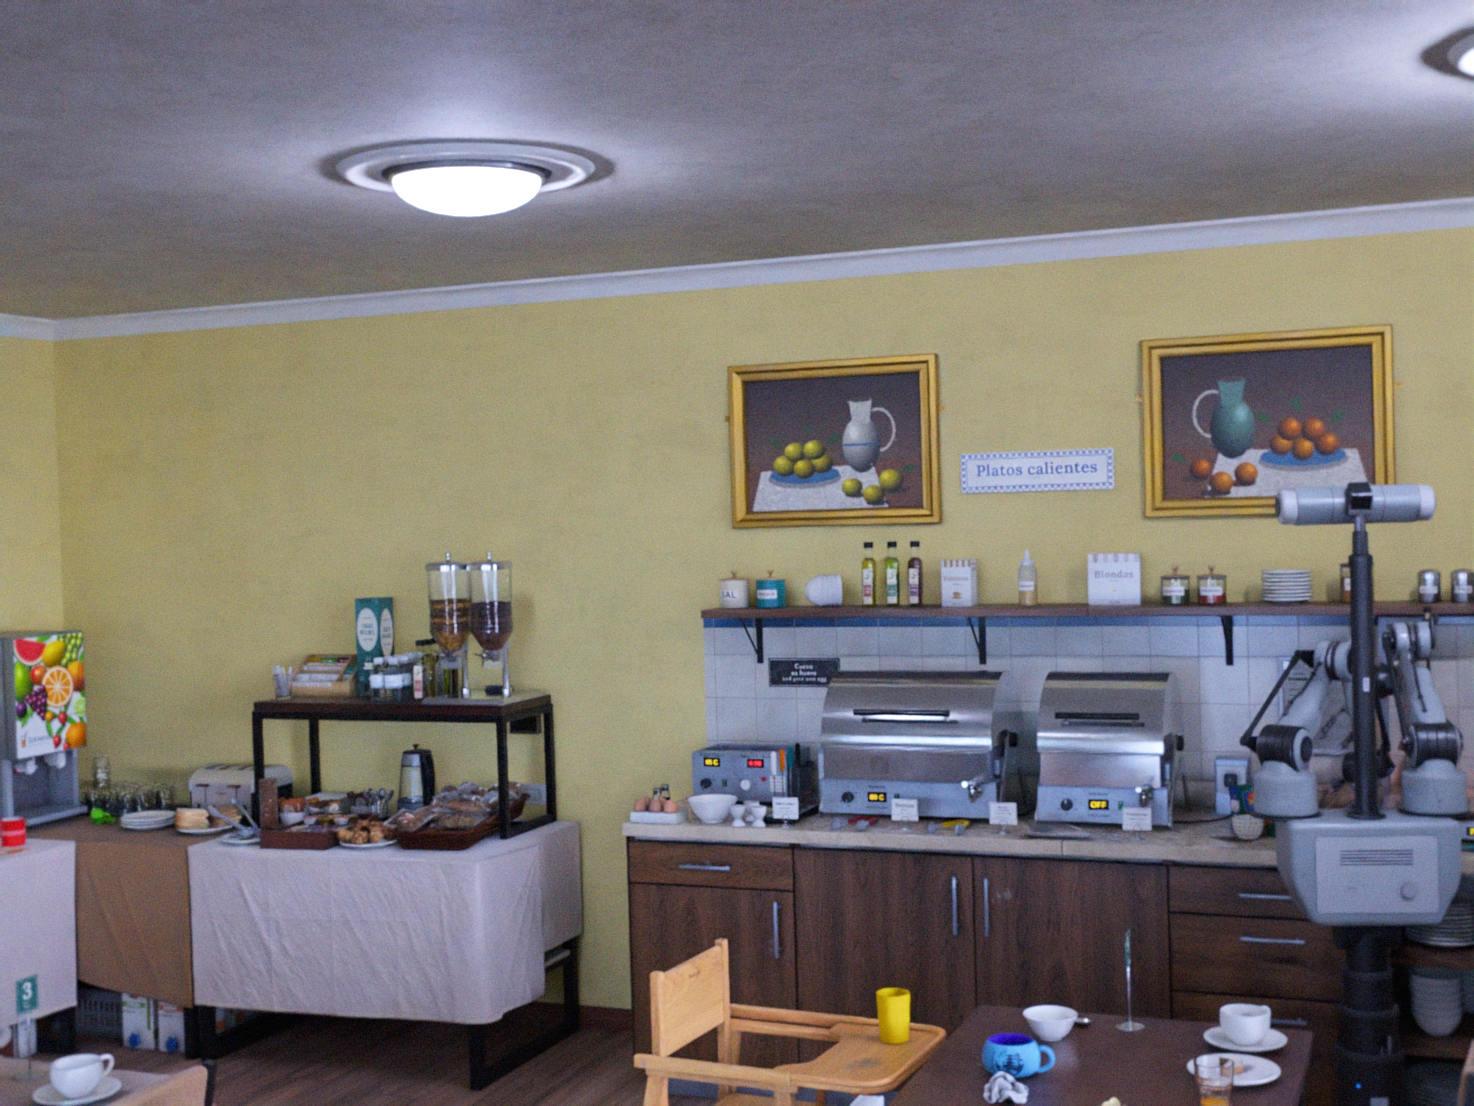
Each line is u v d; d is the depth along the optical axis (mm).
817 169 4508
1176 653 5685
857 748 5557
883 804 5555
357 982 5965
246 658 7026
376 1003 5939
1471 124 4213
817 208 5093
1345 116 4075
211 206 4781
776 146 4207
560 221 5185
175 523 7133
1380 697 5082
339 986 5992
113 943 6346
